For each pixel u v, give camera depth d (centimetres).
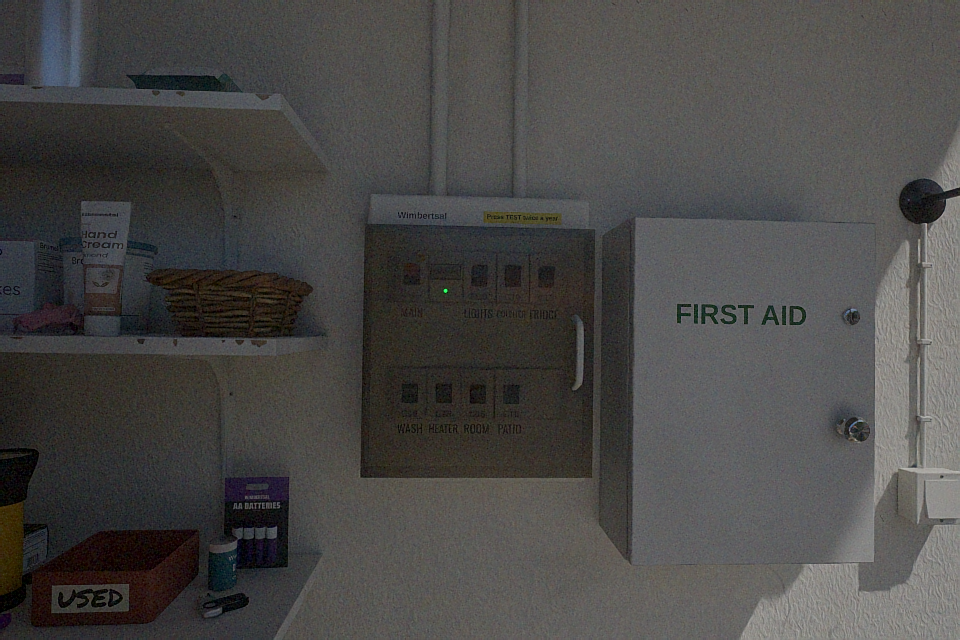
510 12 84.9
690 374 70.1
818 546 70.7
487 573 83.5
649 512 69.6
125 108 59.0
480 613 83.4
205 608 63.5
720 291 70.5
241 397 81.9
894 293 87.6
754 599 85.7
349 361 82.9
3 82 65.5
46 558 78.5
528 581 83.8
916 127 88.2
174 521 81.2
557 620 84.0
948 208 88.3
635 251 70.0
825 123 87.4
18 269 70.0
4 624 60.1
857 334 71.4
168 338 58.0
